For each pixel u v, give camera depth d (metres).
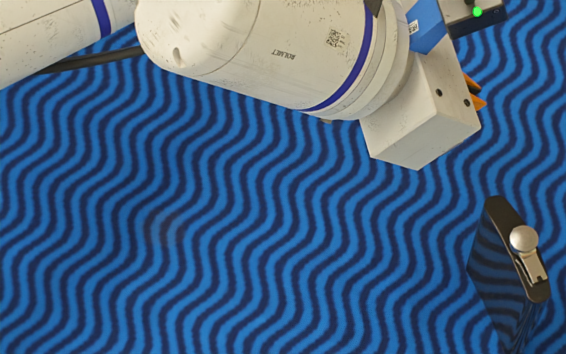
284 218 1.150
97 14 0.890
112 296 1.119
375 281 1.123
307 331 1.104
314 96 0.873
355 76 0.873
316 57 0.845
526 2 1.246
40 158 1.178
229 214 1.152
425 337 1.101
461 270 1.127
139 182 1.167
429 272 1.126
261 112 1.197
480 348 1.096
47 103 1.203
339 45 0.852
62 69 0.937
